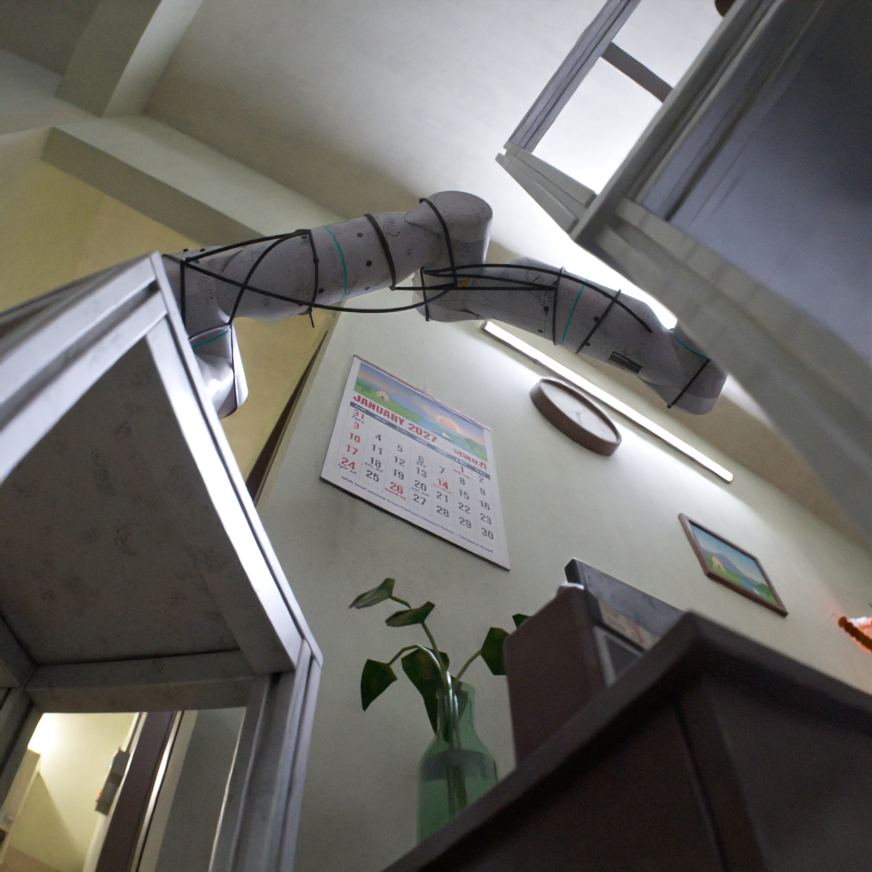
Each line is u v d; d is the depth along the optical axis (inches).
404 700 29.50
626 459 77.98
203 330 30.27
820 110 16.44
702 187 16.24
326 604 31.98
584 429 71.81
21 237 72.12
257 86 87.84
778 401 8.35
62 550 19.65
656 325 36.74
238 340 105.53
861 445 7.02
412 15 83.99
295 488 38.23
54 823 82.61
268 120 90.29
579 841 10.78
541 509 54.19
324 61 86.69
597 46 37.59
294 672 19.82
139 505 18.87
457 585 39.41
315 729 25.37
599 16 36.68
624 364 37.33
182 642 21.38
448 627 35.72
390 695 29.29
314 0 82.31
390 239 34.85
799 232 18.18
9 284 75.53
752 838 7.69
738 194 17.72
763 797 8.43
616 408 92.34
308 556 34.13
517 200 96.81
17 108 62.17
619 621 16.42
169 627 21.07
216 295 30.49
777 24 14.09
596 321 36.68
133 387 15.58
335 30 84.61
